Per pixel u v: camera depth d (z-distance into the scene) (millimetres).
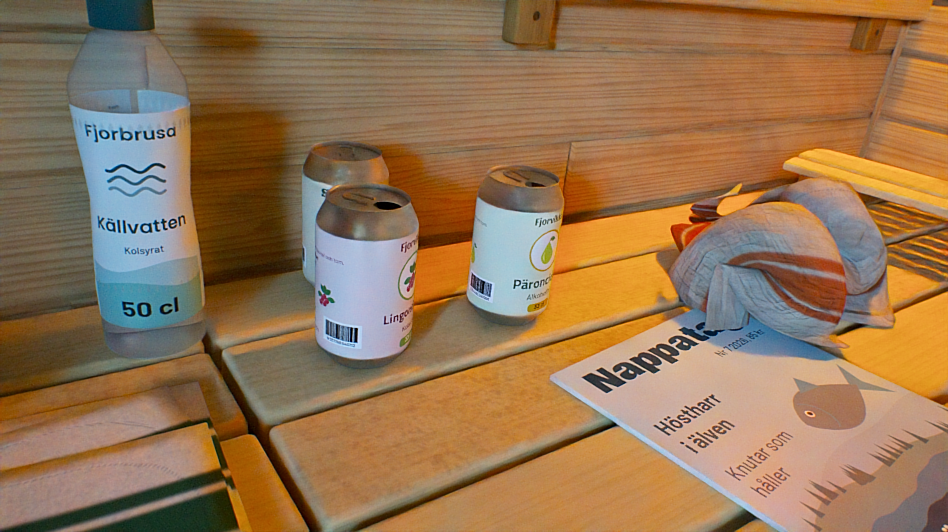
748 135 917
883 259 599
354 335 443
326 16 535
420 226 669
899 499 392
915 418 468
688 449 415
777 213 546
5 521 311
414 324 526
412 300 463
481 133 666
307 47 542
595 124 748
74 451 357
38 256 488
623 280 639
